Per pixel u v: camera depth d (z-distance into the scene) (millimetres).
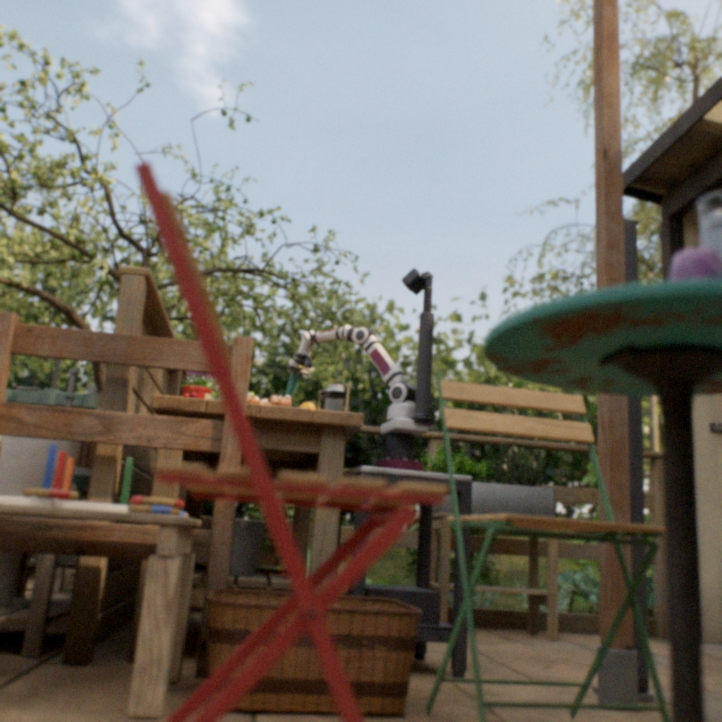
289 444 2414
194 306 908
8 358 2151
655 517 4094
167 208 936
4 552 2425
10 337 2155
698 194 4159
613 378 1327
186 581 1975
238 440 874
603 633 2059
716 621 3902
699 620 1057
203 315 906
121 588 2810
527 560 7542
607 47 2477
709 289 891
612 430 2159
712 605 3920
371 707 1757
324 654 827
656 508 4093
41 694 1702
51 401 3488
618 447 2149
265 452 3301
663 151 4097
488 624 3845
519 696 2073
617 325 1027
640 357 1126
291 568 845
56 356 2179
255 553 2467
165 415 2358
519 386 9991
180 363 2228
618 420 2169
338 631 1703
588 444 1906
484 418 1851
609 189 2349
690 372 1115
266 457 3504
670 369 1117
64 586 4340
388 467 2513
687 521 1086
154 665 1570
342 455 2411
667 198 4474
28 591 4181
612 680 1985
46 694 1705
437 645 3051
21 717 1496
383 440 8795
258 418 2443
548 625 3510
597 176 2403
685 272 1059
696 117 3795
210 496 1205
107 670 2041
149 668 1567
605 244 2302
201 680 1996
